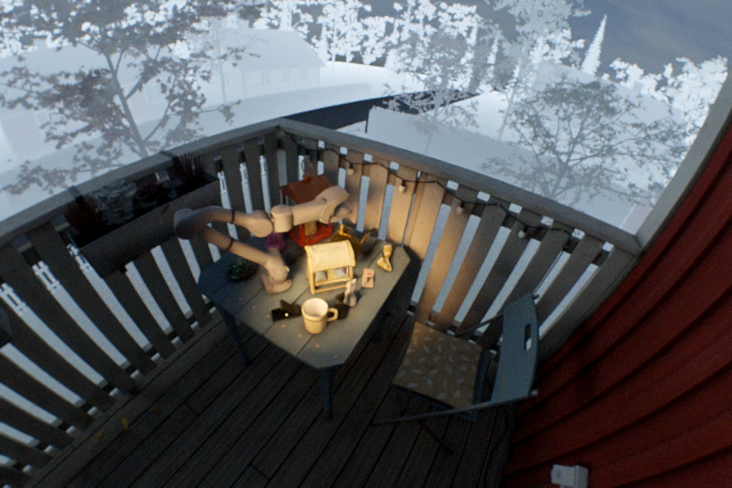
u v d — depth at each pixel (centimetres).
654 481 38.8
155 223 84.9
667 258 70.0
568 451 74.3
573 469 61.0
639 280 80.9
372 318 95.1
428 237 134.9
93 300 86.0
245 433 114.2
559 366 117.3
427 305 159.7
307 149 141.2
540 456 88.3
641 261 82.3
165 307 121.5
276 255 94.5
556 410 96.6
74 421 84.6
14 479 56.7
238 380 135.2
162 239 90.3
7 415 56.7
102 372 95.8
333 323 91.5
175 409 115.7
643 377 60.8
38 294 65.4
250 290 98.0
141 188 84.6
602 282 99.3
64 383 79.0
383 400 146.4
